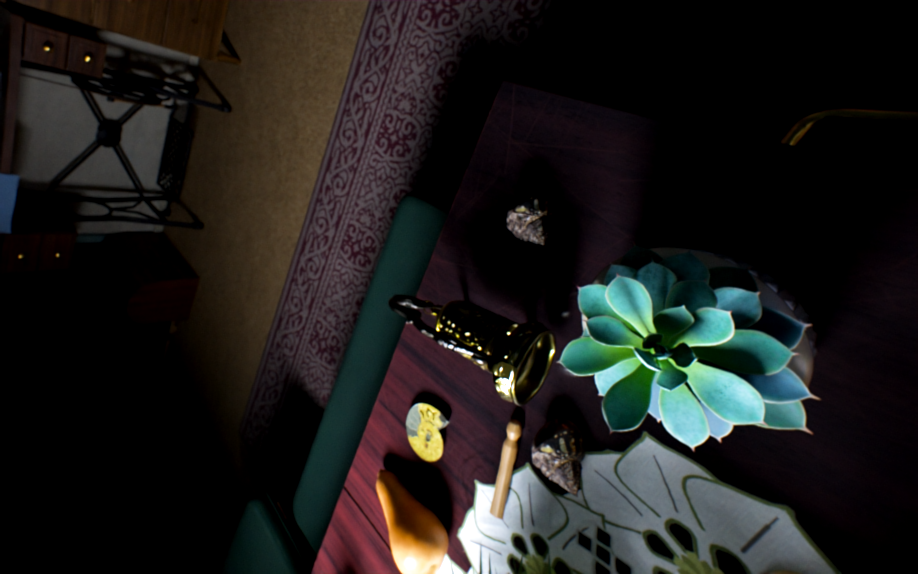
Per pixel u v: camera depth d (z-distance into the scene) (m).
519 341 0.427
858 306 0.364
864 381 0.365
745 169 0.398
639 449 0.444
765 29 0.538
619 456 0.455
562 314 0.492
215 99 2.254
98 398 2.355
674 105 0.589
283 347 1.821
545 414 0.503
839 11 0.511
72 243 1.919
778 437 0.388
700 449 0.416
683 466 0.423
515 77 1.179
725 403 0.302
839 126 0.509
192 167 2.406
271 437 1.856
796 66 0.523
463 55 1.286
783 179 0.385
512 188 0.533
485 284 0.553
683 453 0.424
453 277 0.584
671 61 0.590
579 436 0.474
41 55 1.612
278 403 1.832
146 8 1.760
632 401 0.314
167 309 2.284
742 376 0.309
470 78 1.268
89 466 3.265
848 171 0.367
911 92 0.488
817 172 0.375
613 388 0.322
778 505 0.392
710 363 0.316
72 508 3.406
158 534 2.495
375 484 0.667
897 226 0.357
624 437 0.452
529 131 0.521
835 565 0.382
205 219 2.299
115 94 1.861
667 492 0.431
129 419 2.843
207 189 2.293
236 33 2.129
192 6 1.854
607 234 0.464
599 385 0.357
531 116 0.520
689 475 0.421
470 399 0.565
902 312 0.356
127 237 2.454
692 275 0.325
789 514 0.389
